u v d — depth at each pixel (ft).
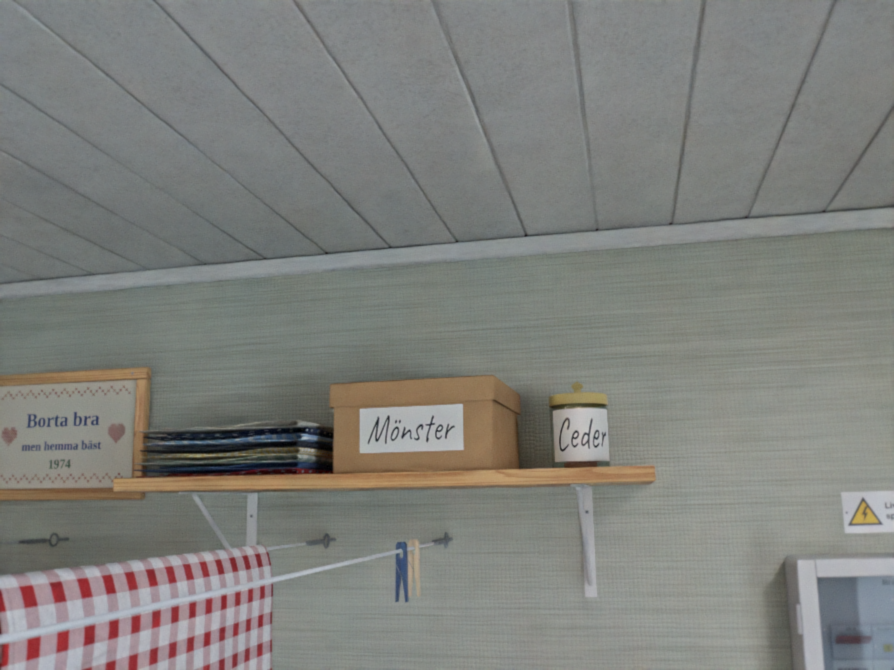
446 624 4.231
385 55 2.658
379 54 2.651
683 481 4.107
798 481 3.986
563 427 3.771
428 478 3.524
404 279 4.652
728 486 4.055
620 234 4.376
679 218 4.267
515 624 4.155
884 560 3.541
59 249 4.591
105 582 2.411
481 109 3.044
